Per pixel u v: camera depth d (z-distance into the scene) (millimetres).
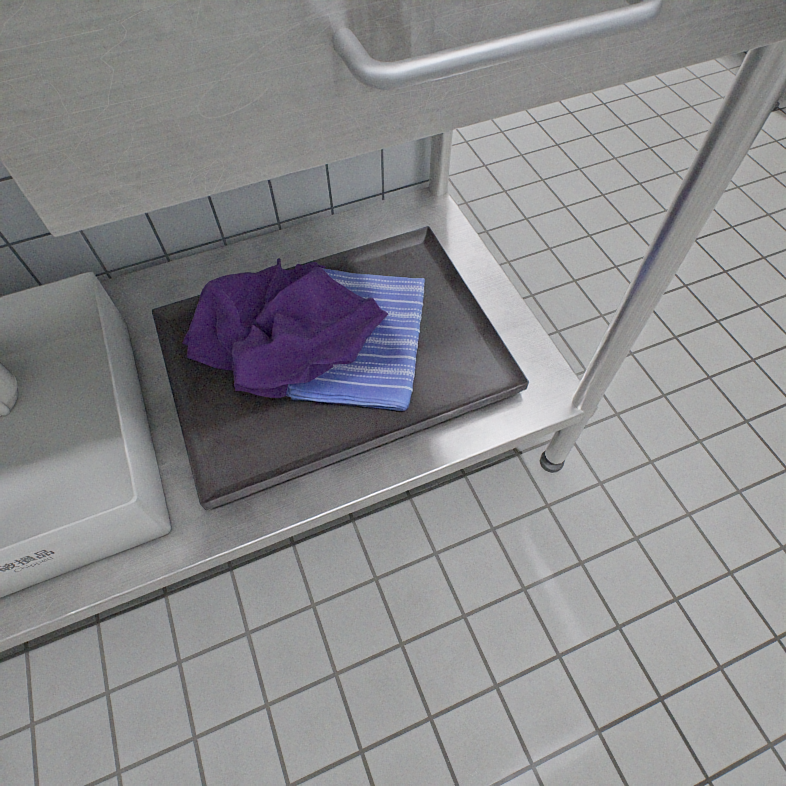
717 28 320
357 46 233
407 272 886
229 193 898
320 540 892
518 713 767
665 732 754
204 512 709
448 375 786
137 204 269
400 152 962
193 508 711
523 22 271
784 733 752
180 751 748
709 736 751
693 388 1029
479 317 830
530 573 863
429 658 803
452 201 999
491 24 266
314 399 747
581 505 917
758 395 1021
